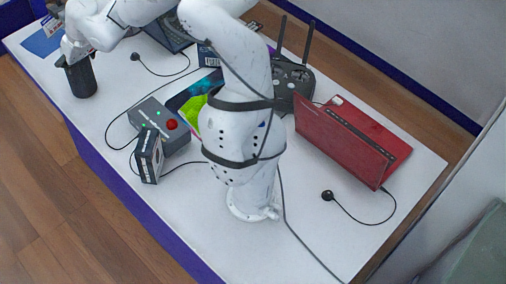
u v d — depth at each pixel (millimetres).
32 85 2394
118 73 1371
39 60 1396
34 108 2292
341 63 2618
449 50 2155
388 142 1239
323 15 2679
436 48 2210
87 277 1757
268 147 863
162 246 1801
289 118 1294
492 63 2003
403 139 1269
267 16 2855
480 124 2262
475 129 2302
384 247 1913
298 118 1181
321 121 1084
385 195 1151
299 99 1086
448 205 1135
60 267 1773
